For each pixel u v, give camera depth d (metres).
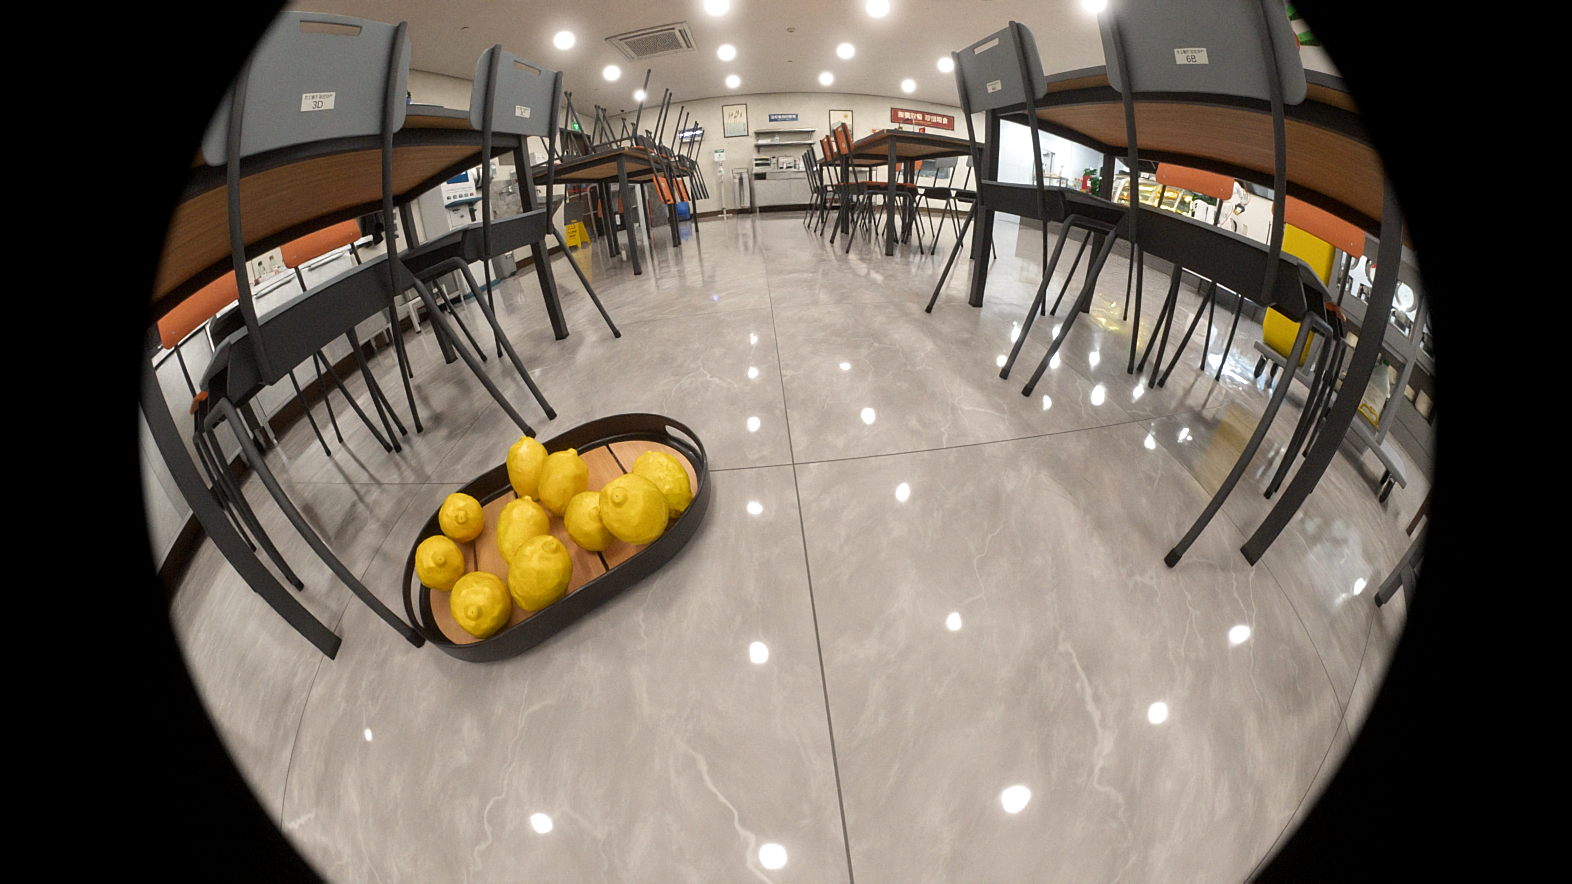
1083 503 0.447
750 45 3.297
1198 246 0.295
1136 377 0.766
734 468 0.566
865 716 0.269
